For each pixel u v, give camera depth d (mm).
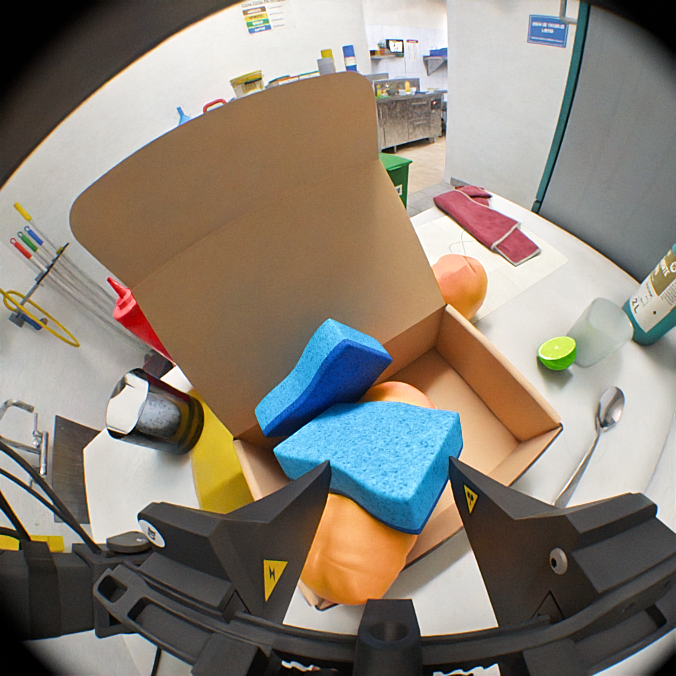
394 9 1553
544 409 165
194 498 246
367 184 180
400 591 173
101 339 1147
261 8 505
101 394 951
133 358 1420
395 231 197
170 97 664
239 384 187
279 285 180
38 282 564
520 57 817
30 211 521
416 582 175
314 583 102
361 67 1011
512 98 1124
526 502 57
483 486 73
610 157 220
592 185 283
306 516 83
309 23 668
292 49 766
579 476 184
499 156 1609
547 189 370
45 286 765
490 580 56
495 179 1811
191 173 113
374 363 174
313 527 87
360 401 206
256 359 187
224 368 180
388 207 190
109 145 638
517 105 1140
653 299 193
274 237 170
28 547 53
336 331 146
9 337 471
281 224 169
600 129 202
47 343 692
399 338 227
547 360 239
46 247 614
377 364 178
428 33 1990
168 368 1188
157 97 625
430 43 2151
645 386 210
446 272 232
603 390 226
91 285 1009
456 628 141
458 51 1081
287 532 69
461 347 240
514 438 225
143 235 122
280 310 184
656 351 226
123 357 1307
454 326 231
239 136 112
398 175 1385
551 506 52
